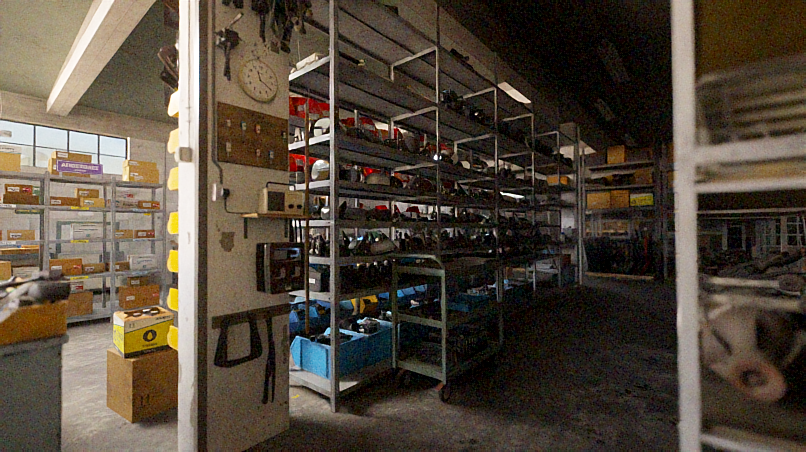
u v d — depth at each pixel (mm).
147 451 1851
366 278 2585
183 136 1838
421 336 3353
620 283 7453
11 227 6015
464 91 4310
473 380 2698
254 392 1901
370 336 2680
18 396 1285
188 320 1767
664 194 7508
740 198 1224
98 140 7010
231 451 1806
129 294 4759
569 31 4739
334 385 2234
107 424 2113
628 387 2562
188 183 1786
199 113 1706
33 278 1404
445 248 3311
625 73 5456
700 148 878
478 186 5016
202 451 1694
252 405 1892
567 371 2858
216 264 1760
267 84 1947
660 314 4737
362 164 3270
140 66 5318
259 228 1940
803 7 1084
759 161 875
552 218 14069
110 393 2300
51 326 1358
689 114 835
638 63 5668
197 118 1705
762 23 1166
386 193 3042
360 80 2668
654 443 1892
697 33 1225
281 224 2042
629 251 8827
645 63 5669
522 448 1856
